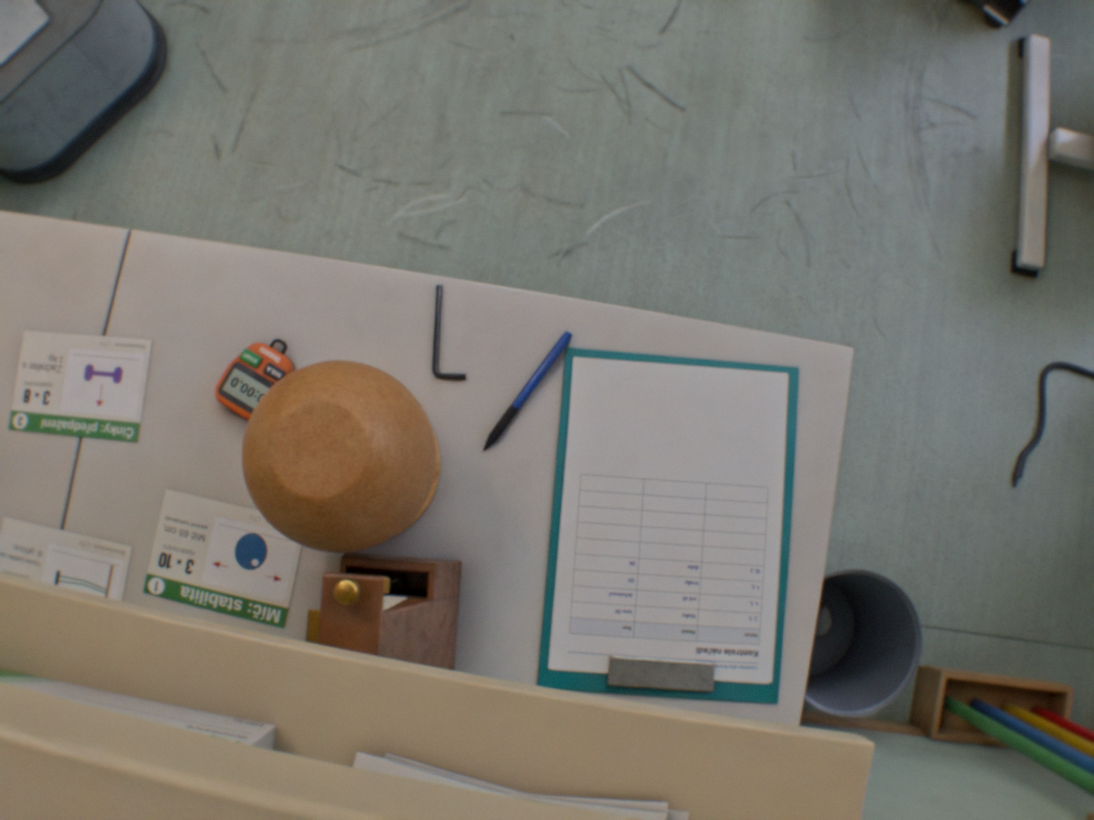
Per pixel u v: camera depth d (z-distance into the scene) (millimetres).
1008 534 1699
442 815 106
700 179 1799
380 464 696
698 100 1822
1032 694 1611
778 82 1827
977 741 1541
